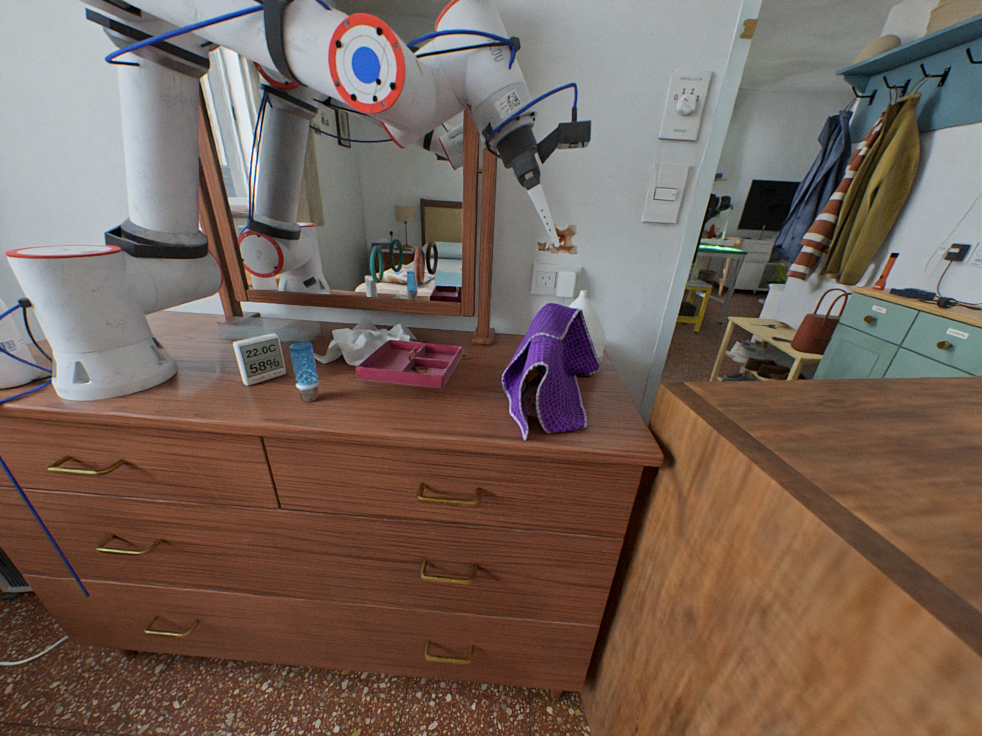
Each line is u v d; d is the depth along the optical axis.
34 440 0.597
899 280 1.644
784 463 0.404
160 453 0.594
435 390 0.658
